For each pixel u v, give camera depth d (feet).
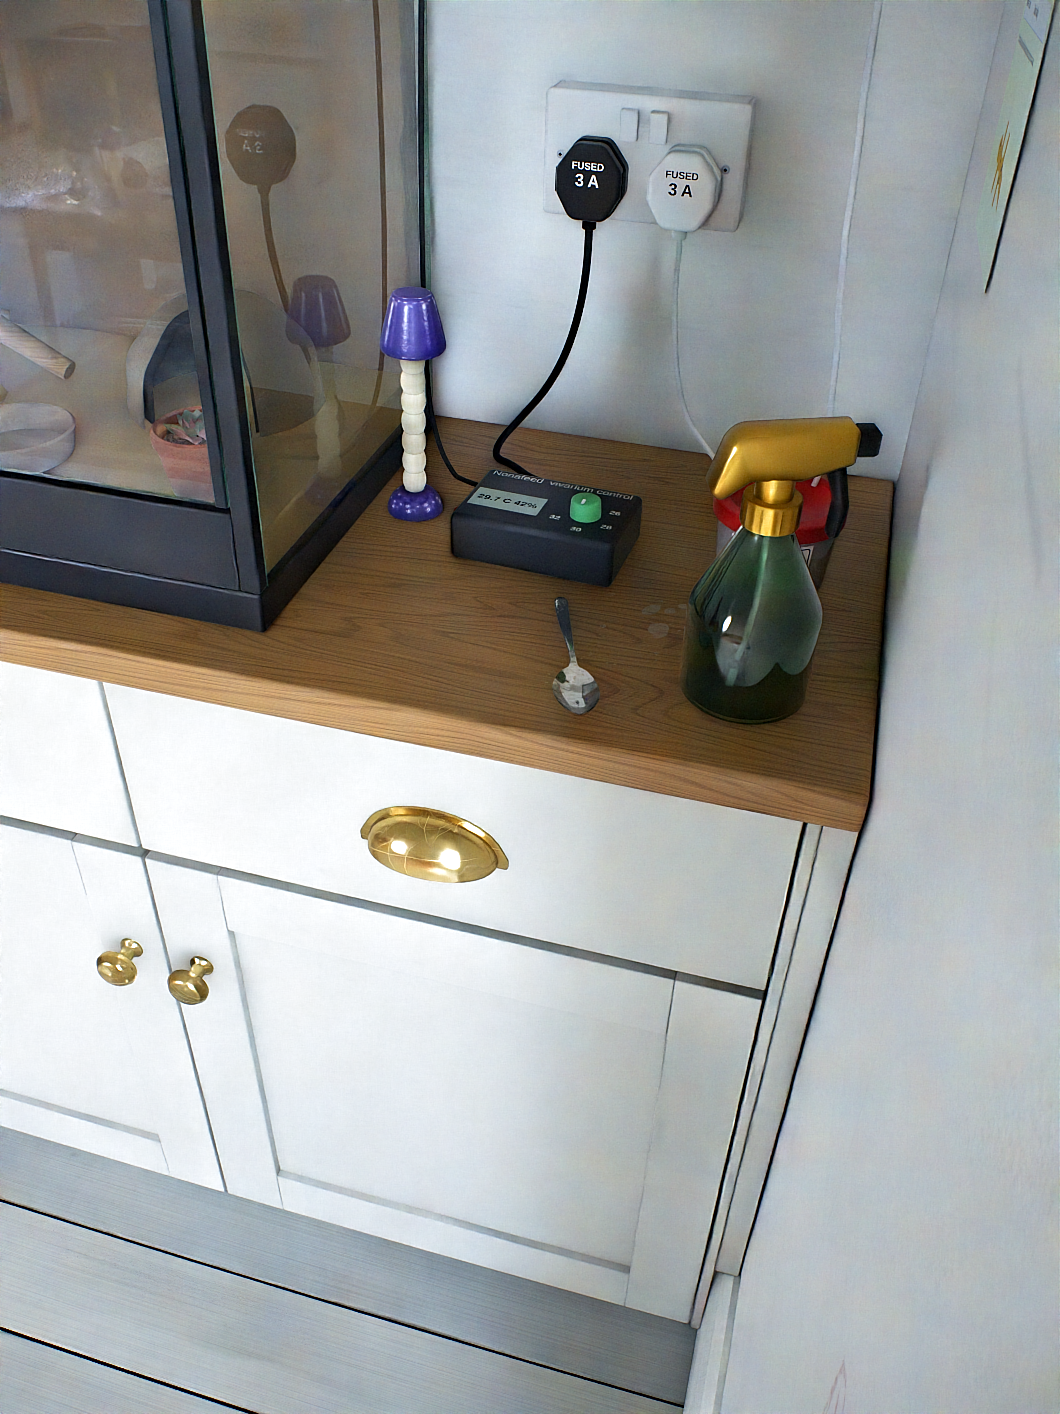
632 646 2.549
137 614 2.597
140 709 2.619
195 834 2.821
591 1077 3.009
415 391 2.786
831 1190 1.677
